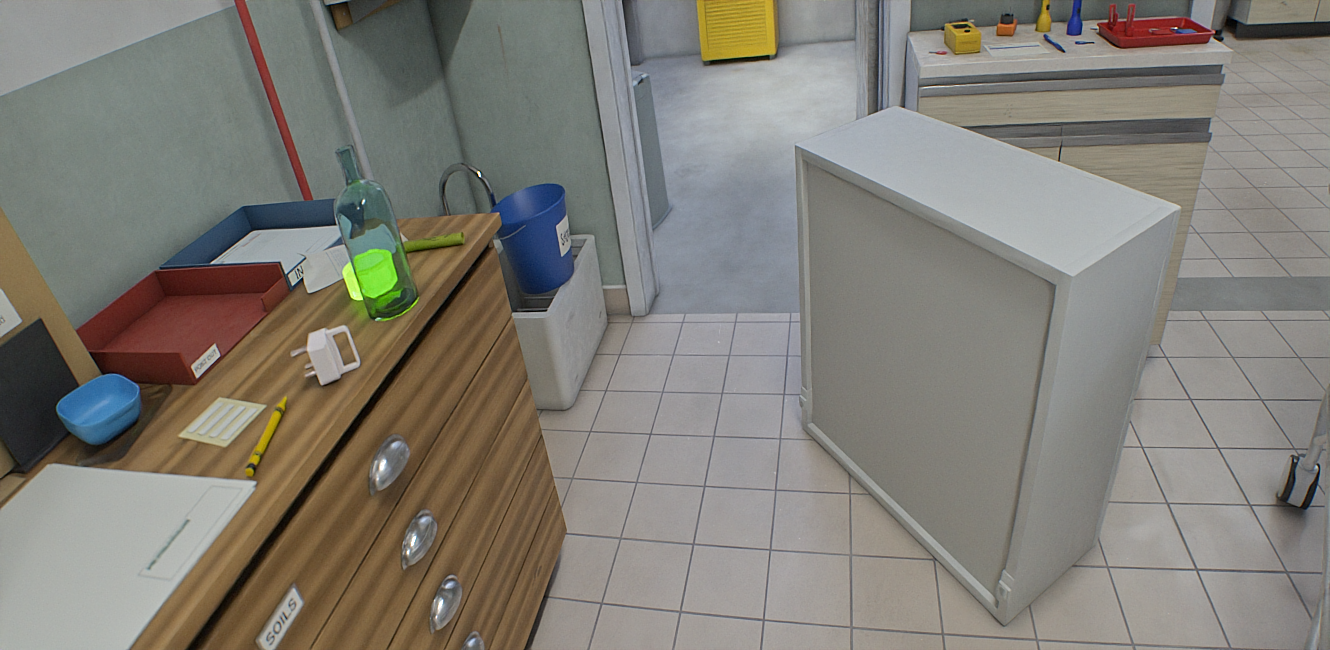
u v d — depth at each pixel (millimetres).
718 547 1759
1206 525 1547
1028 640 1421
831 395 1877
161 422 962
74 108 1156
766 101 4464
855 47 5189
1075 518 1436
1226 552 1482
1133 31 1658
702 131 4193
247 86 1549
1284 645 1293
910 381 1543
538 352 2188
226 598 911
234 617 740
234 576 733
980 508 1446
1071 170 1336
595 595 1700
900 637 1482
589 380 2399
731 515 1834
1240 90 3564
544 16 2214
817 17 5353
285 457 854
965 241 1265
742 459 1990
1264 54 3962
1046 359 1149
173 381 1037
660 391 2293
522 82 2341
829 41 5419
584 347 2399
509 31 2264
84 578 727
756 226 3107
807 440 2008
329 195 1833
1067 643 1397
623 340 2559
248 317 1173
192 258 1368
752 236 3038
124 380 978
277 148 1646
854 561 1658
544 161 2468
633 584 1709
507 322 1423
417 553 1064
